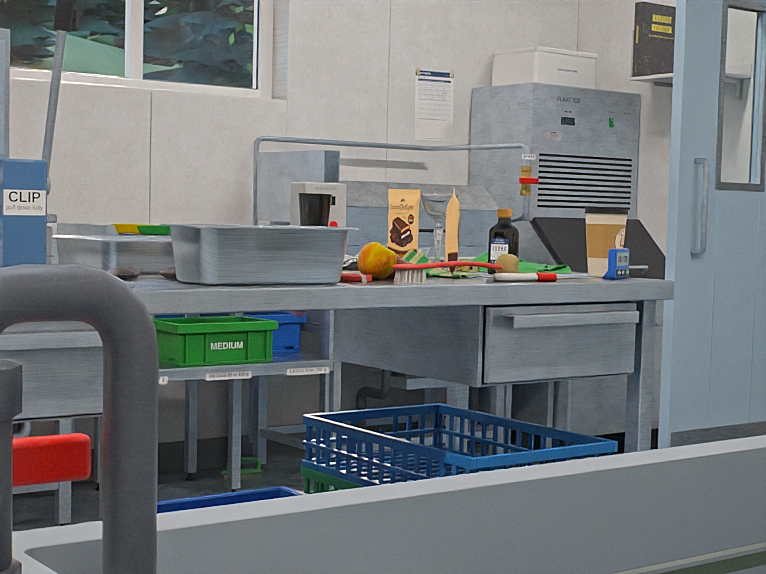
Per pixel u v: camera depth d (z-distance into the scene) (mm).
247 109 5142
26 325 1937
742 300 4520
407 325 2668
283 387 5335
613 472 1007
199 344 4252
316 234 2259
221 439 5173
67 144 4711
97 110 4770
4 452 590
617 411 5499
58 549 740
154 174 4924
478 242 5080
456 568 919
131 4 4953
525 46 5980
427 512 899
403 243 2764
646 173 5844
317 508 845
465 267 2829
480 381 2500
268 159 4953
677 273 4311
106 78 4909
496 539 939
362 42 5443
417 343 2643
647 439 2777
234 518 809
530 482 955
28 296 596
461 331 2531
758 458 1112
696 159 4310
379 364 2748
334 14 5351
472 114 5778
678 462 1051
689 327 4366
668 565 1052
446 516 910
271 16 5314
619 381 5493
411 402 5736
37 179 2116
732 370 4515
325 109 5359
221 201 5102
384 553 880
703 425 4445
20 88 4592
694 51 4282
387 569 882
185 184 5004
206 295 2089
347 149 5438
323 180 4658
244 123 5138
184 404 5070
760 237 4553
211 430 5150
